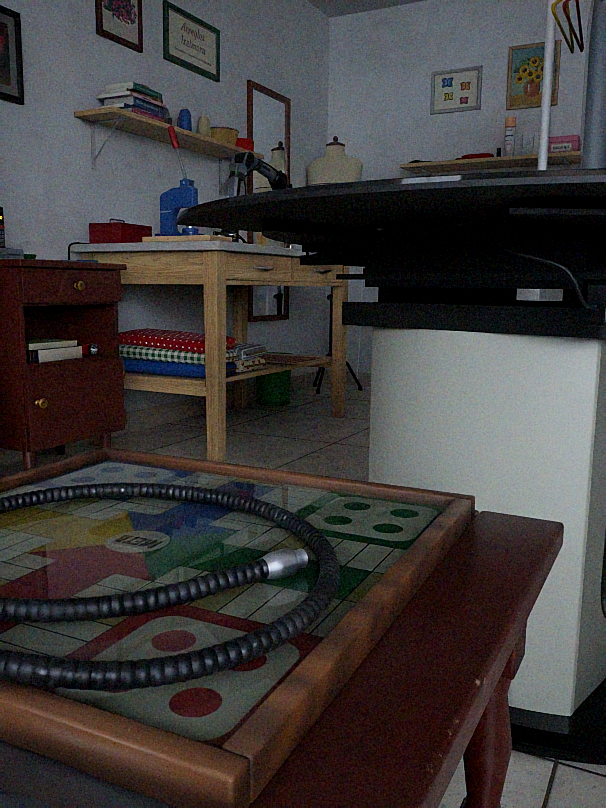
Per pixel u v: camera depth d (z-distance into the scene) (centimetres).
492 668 39.9
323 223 107.4
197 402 362.0
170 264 262.6
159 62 317.2
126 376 279.4
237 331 379.9
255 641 36.3
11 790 41.7
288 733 31.2
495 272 101.2
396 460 116.3
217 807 27.4
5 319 223.4
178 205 259.7
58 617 40.1
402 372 113.3
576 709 106.7
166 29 316.6
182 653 34.7
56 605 40.1
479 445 104.4
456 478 107.2
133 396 320.2
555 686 104.8
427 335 108.2
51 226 271.1
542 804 91.1
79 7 274.3
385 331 116.8
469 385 104.1
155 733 29.6
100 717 30.7
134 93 277.3
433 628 43.7
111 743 29.4
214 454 264.8
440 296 128.9
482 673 38.7
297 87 427.1
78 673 32.8
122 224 271.5
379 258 114.4
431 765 31.2
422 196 74.7
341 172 423.0
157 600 41.6
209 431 264.3
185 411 353.7
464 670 38.9
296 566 46.8
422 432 110.8
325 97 460.0
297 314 450.8
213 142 323.5
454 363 105.3
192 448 288.8
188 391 266.7
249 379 406.4
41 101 262.2
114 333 258.6
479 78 416.6
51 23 263.2
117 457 79.8
